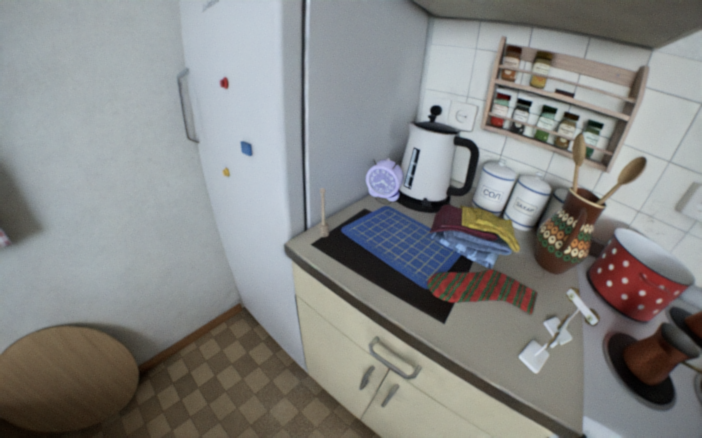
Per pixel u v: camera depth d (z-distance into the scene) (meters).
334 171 0.546
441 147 0.548
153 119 0.617
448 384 0.337
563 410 0.205
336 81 0.434
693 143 0.276
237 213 0.690
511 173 0.560
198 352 1.016
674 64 0.256
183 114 0.638
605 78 0.367
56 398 0.494
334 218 0.581
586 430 0.209
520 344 0.300
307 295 0.551
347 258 0.466
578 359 0.261
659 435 0.154
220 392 0.871
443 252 0.486
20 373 0.412
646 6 0.178
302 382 0.963
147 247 0.751
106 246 0.624
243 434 0.737
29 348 0.440
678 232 0.342
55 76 0.359
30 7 0.258
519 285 0.395
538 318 0.338
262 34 0.323
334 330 0.534
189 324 1.023
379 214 0.601
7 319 0.393
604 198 0.333
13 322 0.407
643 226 0.406
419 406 0.428
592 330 0.319
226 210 0.760
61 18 0.314
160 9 0.479
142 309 0.799
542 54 0.421
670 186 0.335
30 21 0.270
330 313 0.509
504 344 0.304
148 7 0.453
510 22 0.470
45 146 0.398
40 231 0.440
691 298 0.323
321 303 0.518
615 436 0.178
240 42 0.369
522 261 0.467
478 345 0.307
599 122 0.393
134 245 0.707
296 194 0.483
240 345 1.088
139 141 0.609
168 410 0.751
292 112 0.391
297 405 0.870
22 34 0.269
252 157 0.492
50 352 0.491
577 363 0.256
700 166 0.277
